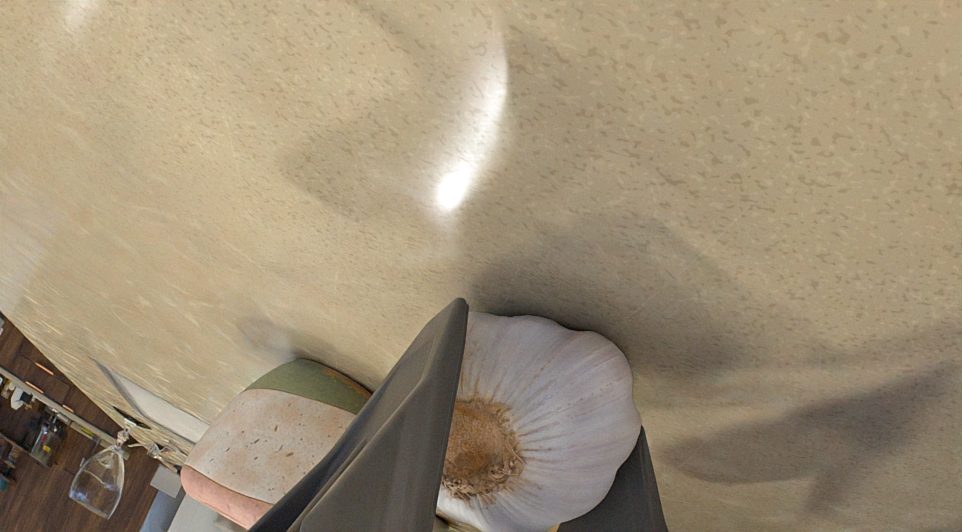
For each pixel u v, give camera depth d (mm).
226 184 203
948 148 93
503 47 115
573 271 168
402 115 142
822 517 245
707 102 108
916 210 106
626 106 116
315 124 157
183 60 155
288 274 245
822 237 122
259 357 369
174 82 165
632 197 135
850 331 142
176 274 303
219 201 215
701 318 163
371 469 127
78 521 5502
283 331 308
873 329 138
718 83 103
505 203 155
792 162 110
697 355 178
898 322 133
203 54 150
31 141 241
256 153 180
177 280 311
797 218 121
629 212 140
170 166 208
